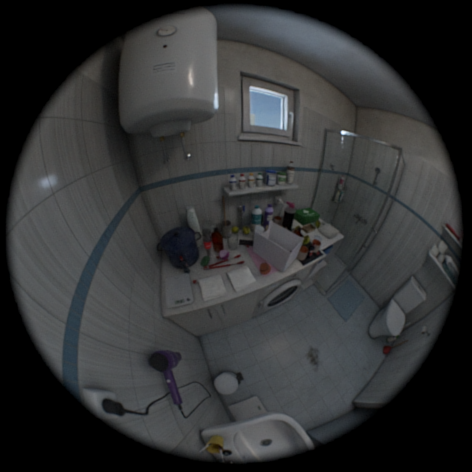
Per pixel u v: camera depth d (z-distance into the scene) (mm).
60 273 108
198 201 953
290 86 583
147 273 609
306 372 752
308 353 923
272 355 981
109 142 323
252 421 183
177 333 681
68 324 80
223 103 587
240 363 937
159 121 325
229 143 775
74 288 138
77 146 148
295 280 1033
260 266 796
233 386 605
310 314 1297
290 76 504
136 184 664
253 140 811
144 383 177
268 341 1114
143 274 558
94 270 231
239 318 1097
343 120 847
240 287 749
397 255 840
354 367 583
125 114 228
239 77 480
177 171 768
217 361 954
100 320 182
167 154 677
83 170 201
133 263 488
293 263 878
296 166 1059
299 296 1520
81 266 183
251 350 1049
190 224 907
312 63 347
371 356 575
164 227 964
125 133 458
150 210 842
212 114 405
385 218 971
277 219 1260
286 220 1107
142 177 691
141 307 426
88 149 203
